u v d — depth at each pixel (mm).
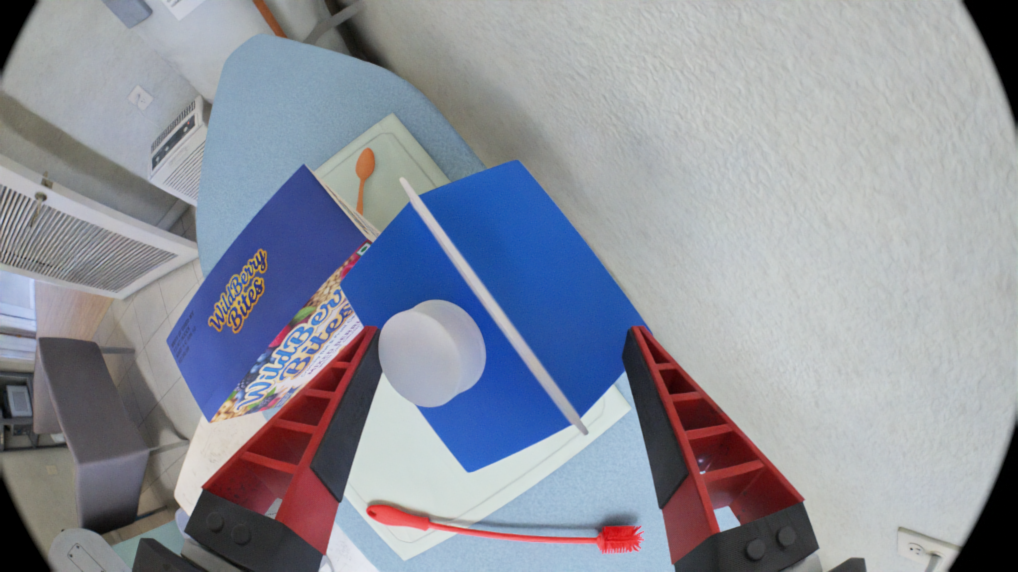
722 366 399
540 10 277
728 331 346
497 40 385
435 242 104
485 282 103
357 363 88
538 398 97
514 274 107
